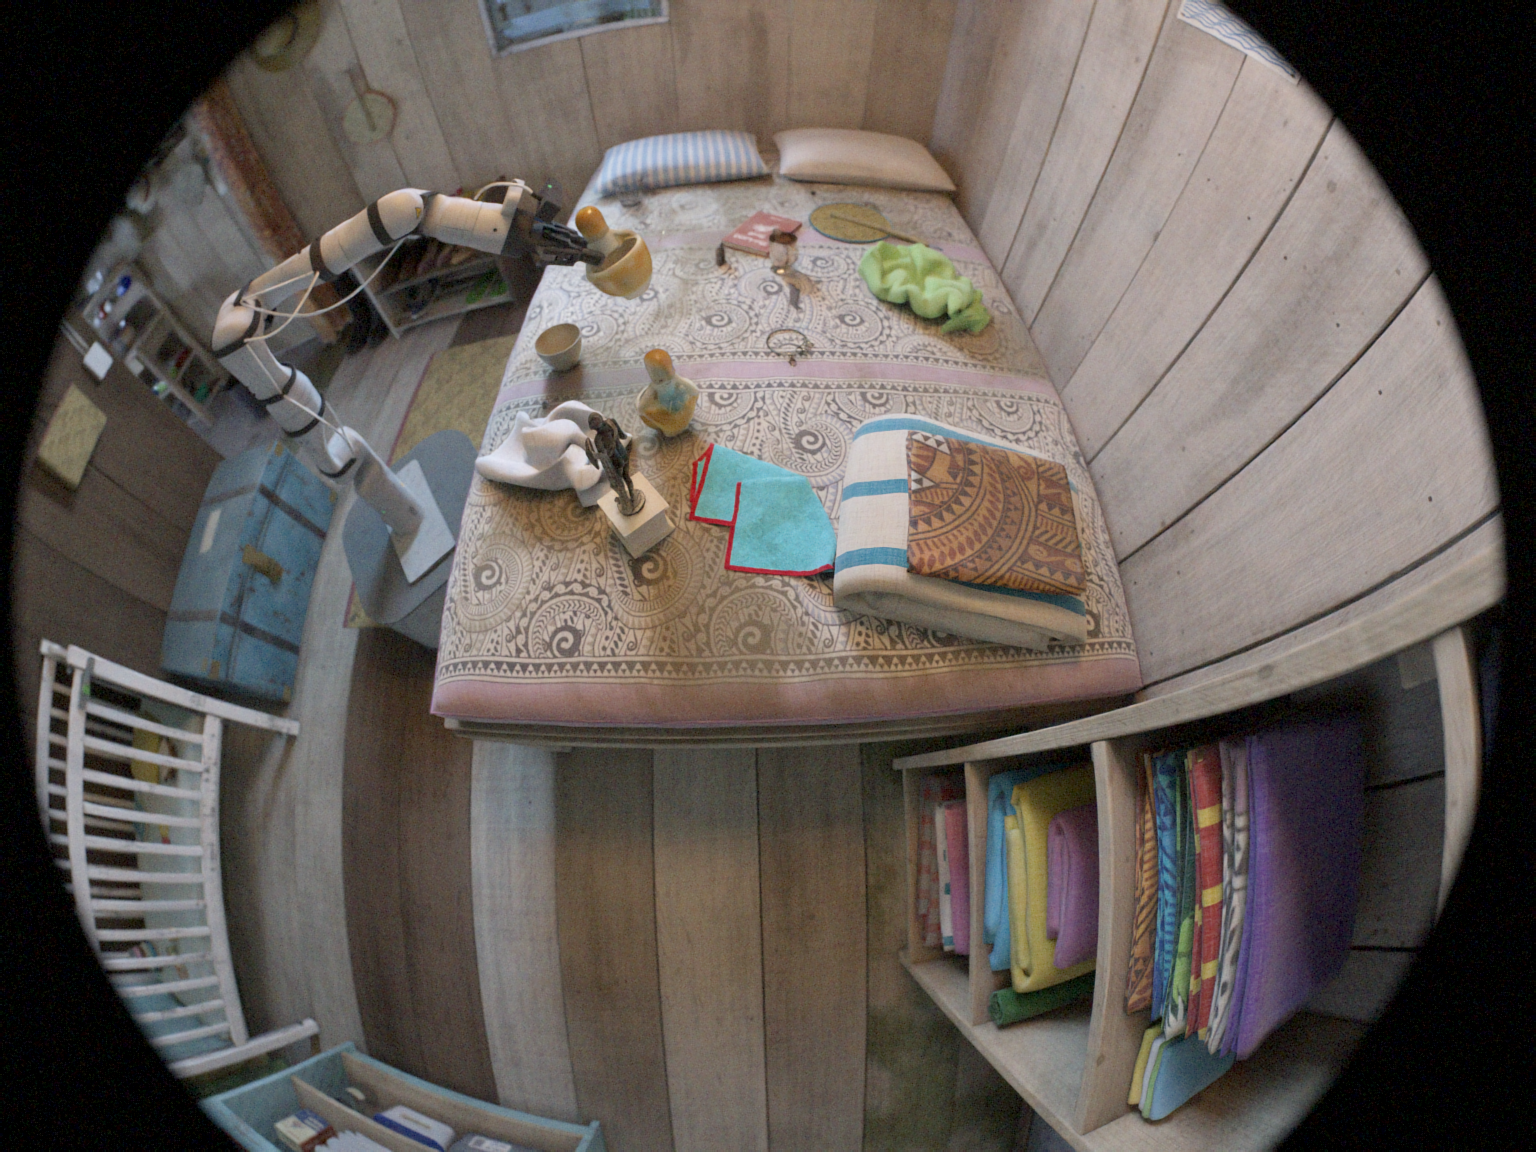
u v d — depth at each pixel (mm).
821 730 794
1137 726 348
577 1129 777
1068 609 659
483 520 795
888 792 1147
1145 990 286
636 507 704
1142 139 452
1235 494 506
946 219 1148
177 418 891
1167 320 577
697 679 709
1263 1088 141
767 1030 937
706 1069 892
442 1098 727
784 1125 824
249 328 380
